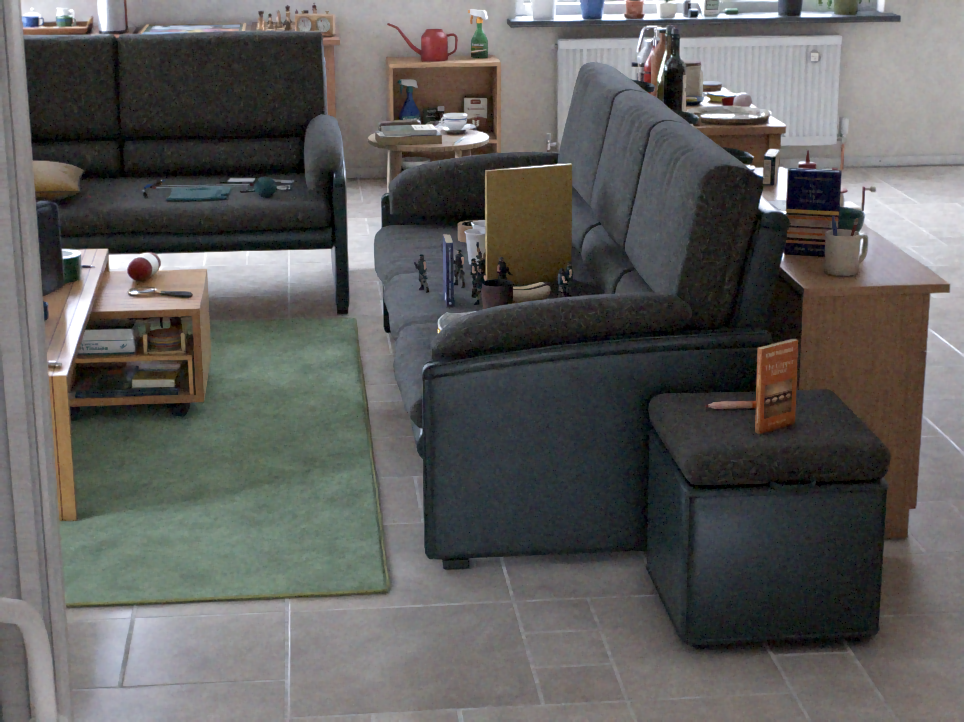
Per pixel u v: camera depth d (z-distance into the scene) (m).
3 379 2.555
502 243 5.054
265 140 6.731
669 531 3.831
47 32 8.167
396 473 4.808
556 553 4.202
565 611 3.960
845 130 8.919
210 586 4.070
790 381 3.749
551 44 8.682
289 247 6.248
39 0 8.452
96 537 4.350
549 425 4.105
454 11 8.659
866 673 3.668
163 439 5.052
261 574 4.133
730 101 6.248
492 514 4.152
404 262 5.390
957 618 3.918
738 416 3.842
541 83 8.797
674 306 4.082
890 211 8.023
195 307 5.129
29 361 2.565
